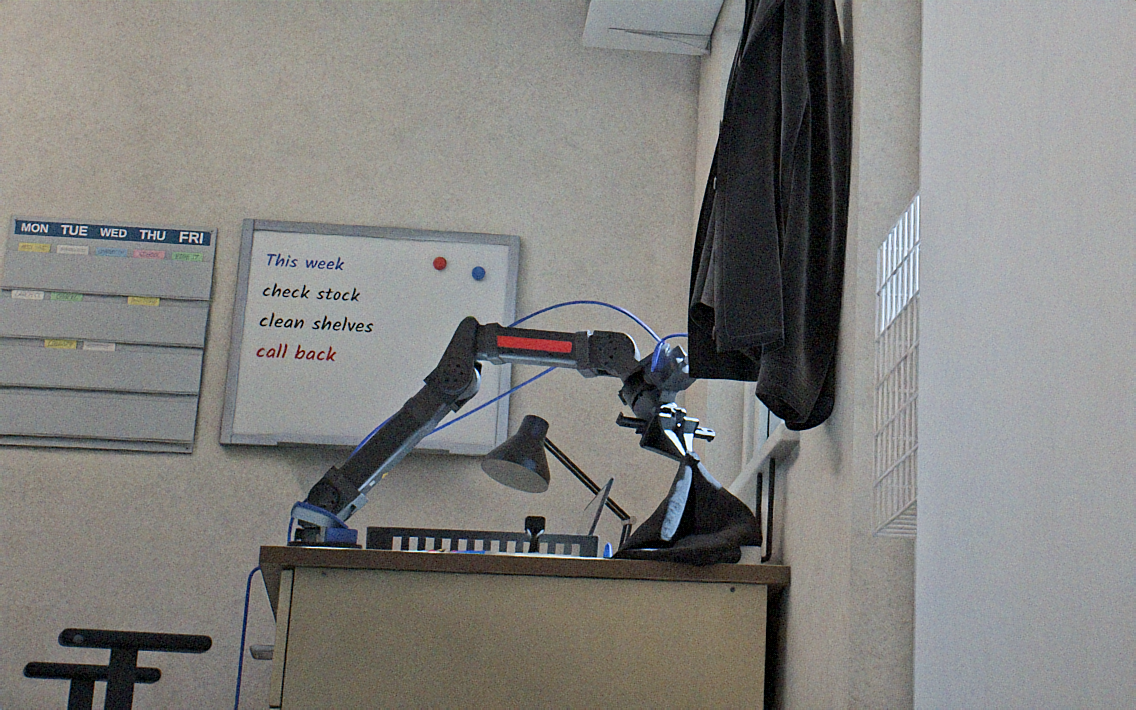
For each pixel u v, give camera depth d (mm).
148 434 5046
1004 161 1724
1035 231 1584
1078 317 1426
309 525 3880
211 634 4956
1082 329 1412
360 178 5319
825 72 3552
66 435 5015
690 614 3645
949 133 2011
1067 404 1444
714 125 5173
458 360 3965
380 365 5184
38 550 4943
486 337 3992
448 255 5289
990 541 1691
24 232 5135
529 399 5236
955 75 1995
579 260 5355
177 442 5057
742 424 4905
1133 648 1235
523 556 3614
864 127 3407
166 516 5013
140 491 5018
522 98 5449
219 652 4948
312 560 3553
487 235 5315
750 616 3661
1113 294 1332
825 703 3305
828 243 3469
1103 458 1334
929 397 2040
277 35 5385
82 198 5187
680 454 3848
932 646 1940
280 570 3606
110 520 4989
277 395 5122
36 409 5018
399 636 3553
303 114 5340
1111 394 1323
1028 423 1570
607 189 5420
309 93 5357
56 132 5222
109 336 5094
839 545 3298
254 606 4990
